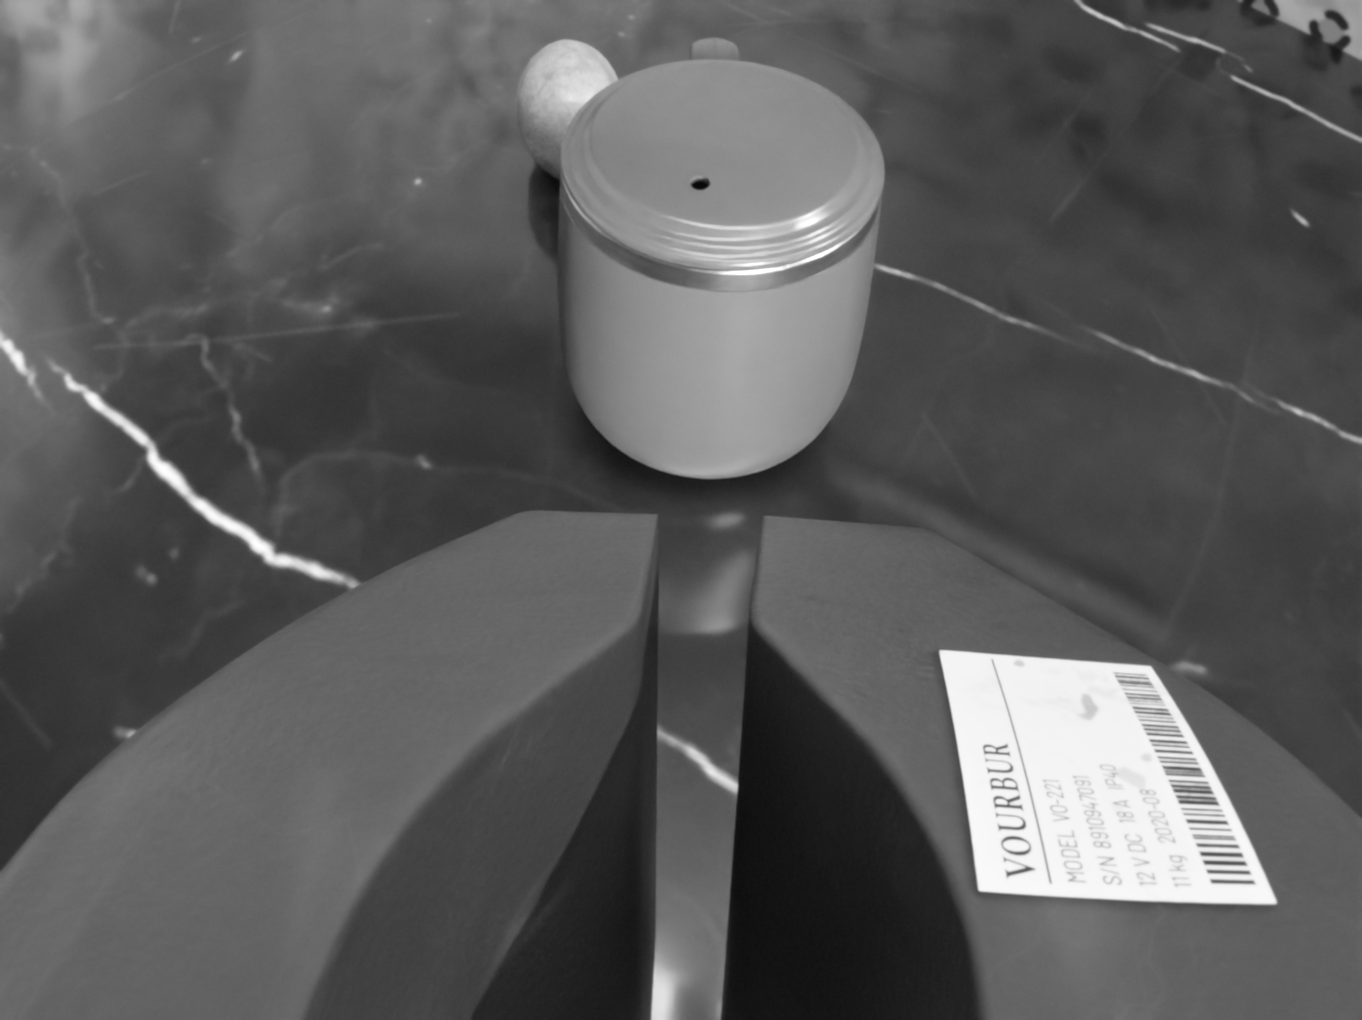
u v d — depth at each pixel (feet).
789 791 0.204
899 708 0.176
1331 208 1.319
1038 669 0.192
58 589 0.929
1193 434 1.084
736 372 0.839
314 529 0.978
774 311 0.792
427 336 1.110
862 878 0.173
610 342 0.854
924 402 1.088
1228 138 1.384
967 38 1.468
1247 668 0.935
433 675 0.183
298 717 0.165
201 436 1.031
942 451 1.055
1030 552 0.996
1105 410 1.095
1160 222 1.268
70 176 1.250
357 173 1.251
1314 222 1.298
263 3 1.471
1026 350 1.135
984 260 1.208
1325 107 1.462
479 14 1.450
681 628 0.940
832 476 1.034
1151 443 1.074
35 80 1.374
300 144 1.281
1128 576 0.985
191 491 0.995
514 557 0.248
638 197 0.760
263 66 1.377
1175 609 0.967
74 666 0.888
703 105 0.810
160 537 0.966
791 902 0.211
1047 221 1.253
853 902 0.178
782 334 0.816
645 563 0.247
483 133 1.297
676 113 0.804
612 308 0.822
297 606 0.934
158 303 1.128
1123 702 0.178
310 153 1.271
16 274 1.152
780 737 0.205
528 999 0.203
